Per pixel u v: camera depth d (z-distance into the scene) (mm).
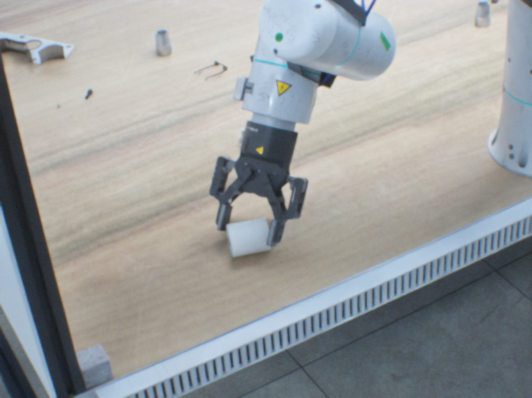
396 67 1914
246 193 1647
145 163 1727
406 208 1593
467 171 1655
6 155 1107
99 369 1333
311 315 1433
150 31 2082
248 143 1478
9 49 2057
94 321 1442
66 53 2035
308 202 1619
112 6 2182
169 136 1785
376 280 1476
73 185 1693
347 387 2459
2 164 1100
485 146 1705
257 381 2492
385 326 2608
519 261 2762
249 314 1435
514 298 2653
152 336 1413
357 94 1850
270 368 2523
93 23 2128
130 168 1719
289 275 1492
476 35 1992
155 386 1358
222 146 1751
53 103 1895
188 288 1484
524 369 2461
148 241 1570
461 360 2500
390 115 1792
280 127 1471
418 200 1606
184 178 1688
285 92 1447
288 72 1444
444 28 2019
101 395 1337
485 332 2567
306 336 1455
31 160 1757
